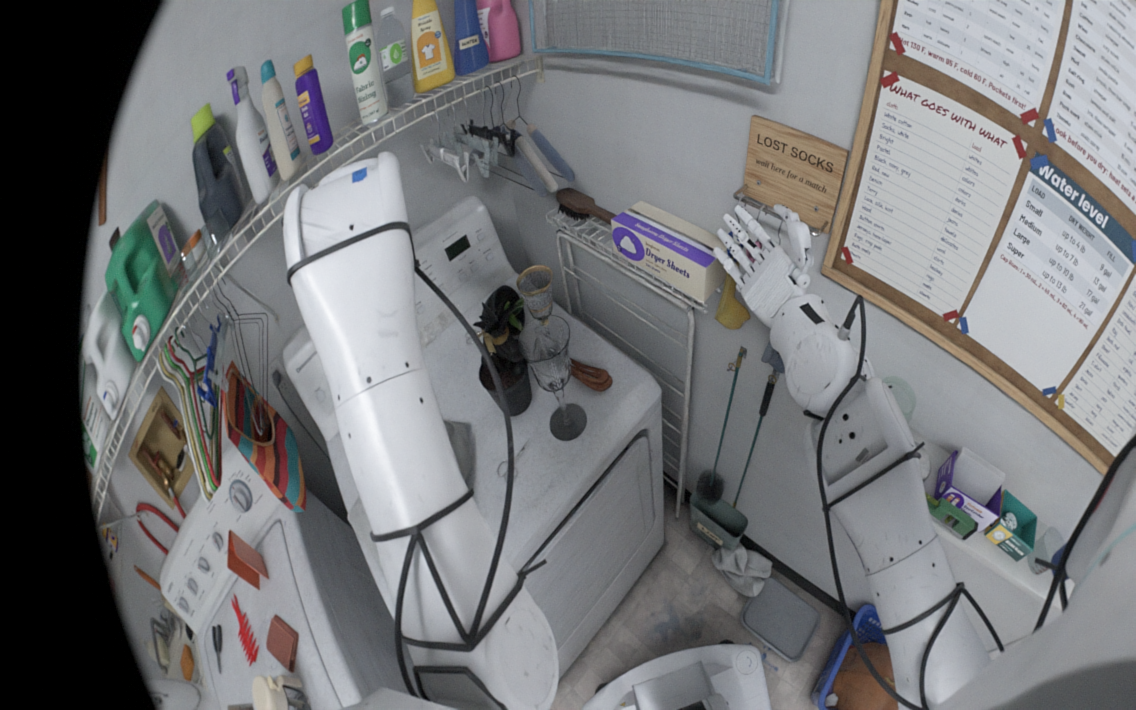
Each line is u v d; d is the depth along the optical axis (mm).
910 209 473
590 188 918
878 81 404
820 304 417
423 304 813
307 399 584
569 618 901
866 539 300
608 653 1199
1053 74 232
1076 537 110
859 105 448
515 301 845
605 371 771
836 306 661
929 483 598
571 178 798
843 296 640
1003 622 722
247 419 427
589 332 865
